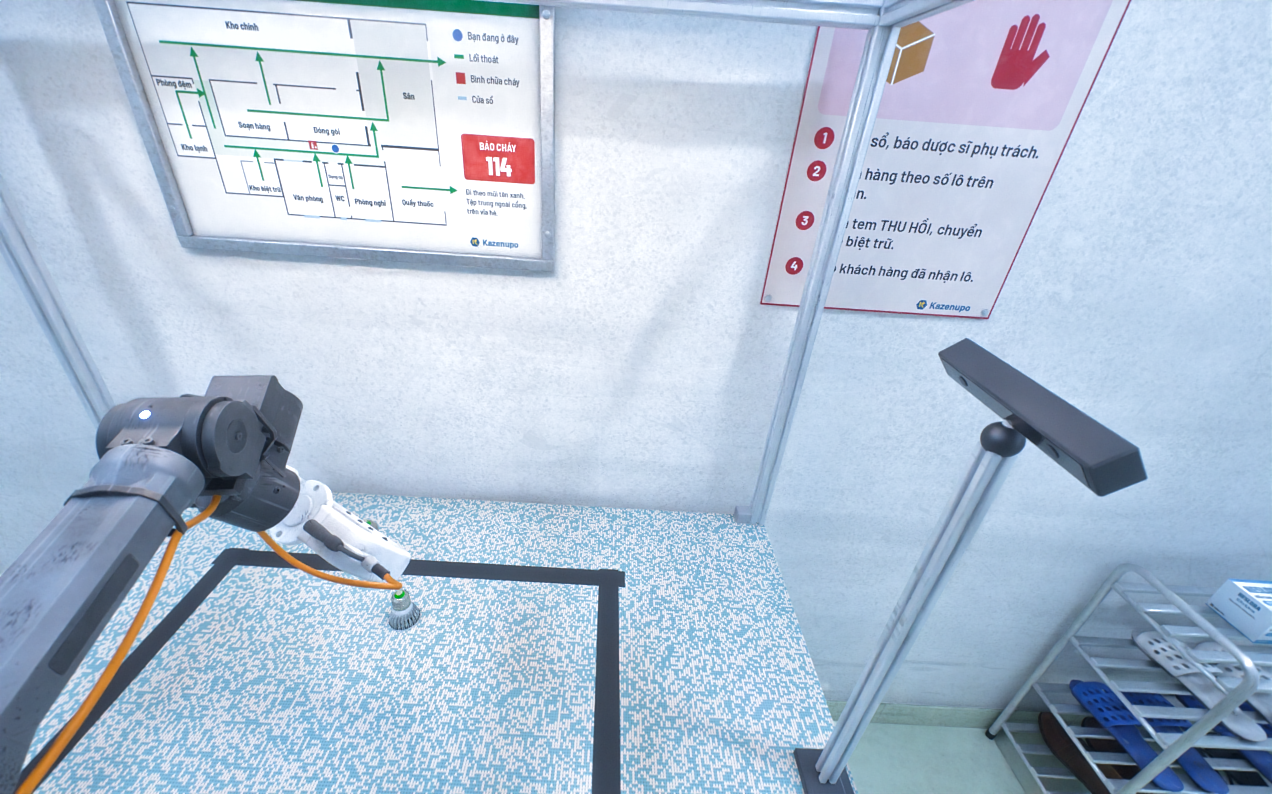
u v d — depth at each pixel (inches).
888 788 53.98
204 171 31.25
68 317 33.49
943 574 17.13
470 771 24.09
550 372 37.94
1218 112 29.00
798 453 41.24
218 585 32.42
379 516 38.84
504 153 30.48
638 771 24.54
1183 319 35.12
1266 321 35.09
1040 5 26.59
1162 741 41.24
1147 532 44.85
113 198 32.29
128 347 37.48
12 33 28.06
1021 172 30.54
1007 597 49.29
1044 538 45.40
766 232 32.68
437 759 24.45
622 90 28.93
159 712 25.53
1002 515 44.15
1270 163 30.25
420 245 33.27
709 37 27.64
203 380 38.76
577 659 29.48
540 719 26.39
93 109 29.83
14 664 8.66
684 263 33.75
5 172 31.63
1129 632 51.57
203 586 32.26
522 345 36.89
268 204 32.15
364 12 27.20
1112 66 28.00
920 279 33.85
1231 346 36.04
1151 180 30.81
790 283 34.13
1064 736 54.53
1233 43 27.40
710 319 35.67
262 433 15.45
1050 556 46.49
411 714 26.20
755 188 31.39
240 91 29.11
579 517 40.15
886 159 30.31
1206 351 36.26
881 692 20.46
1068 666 54.49
